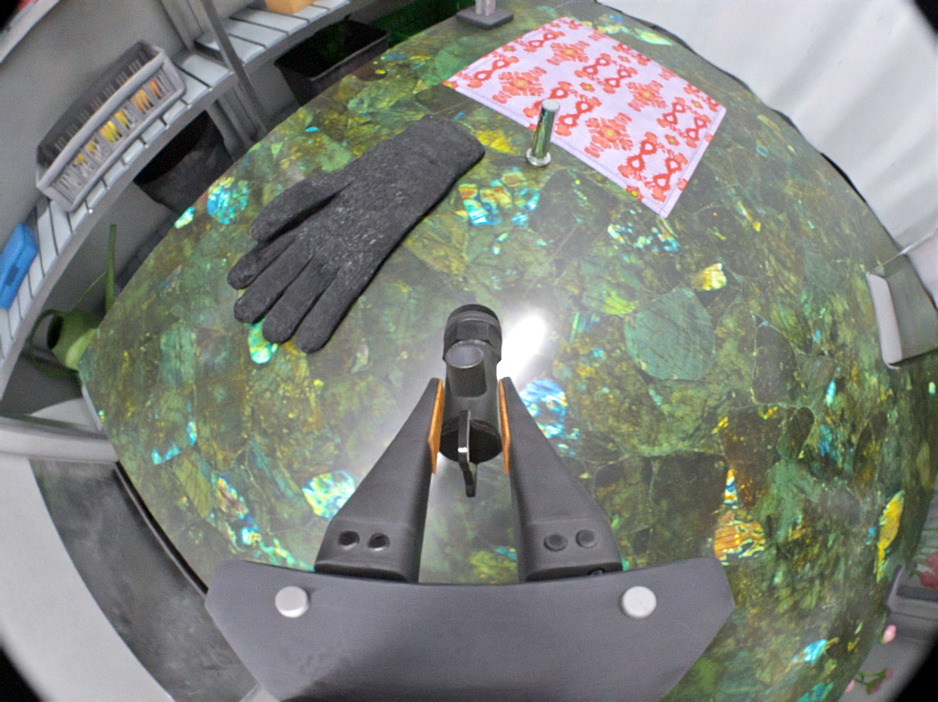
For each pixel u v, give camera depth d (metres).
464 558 0.239
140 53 0.487
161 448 0.251
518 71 0.370
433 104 0.351
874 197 0.339
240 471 0.250
